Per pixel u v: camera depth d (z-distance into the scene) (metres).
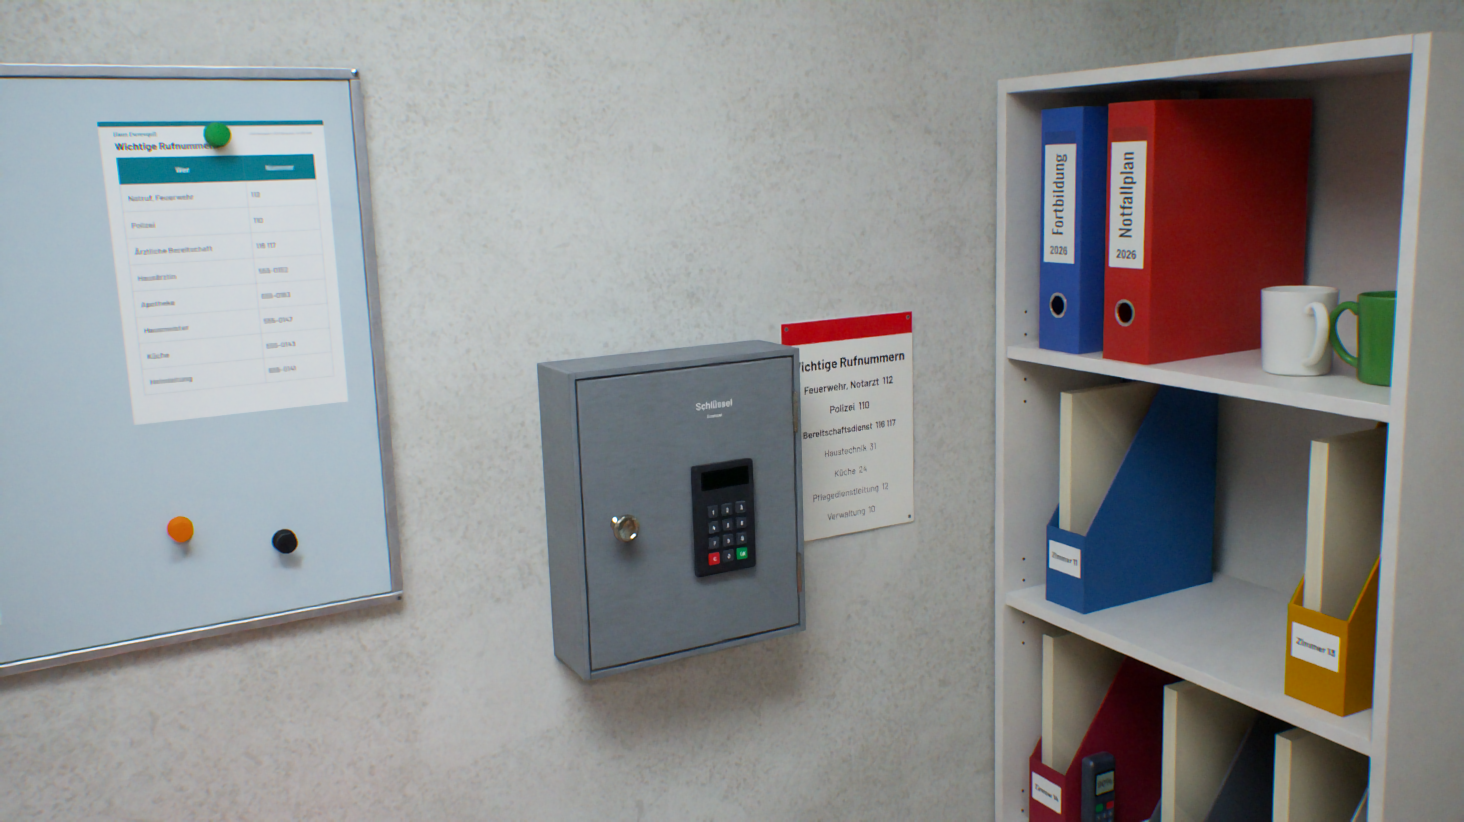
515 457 1.548
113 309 1.309
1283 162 1.704
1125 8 1.899
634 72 1.550
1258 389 1.475
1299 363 1.511
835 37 1.675
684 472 1.545
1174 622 1.766
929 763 1.928
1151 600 1.854
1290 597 1.851
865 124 1.715
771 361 1.581
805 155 1.678
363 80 1.404
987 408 1.884
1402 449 1.327
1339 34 1.721
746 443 1.580
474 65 1.459
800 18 1.646
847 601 1.813
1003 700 1.935
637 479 1.517
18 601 1.307
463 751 1.571
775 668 1.771
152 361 1.332
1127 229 1.633
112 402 1.321
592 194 1.547
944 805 1.953
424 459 1.496
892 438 1.805
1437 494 1.364
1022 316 1.847
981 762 1.977
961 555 1.900
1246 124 1.659
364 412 1.442
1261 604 1.826
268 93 1.349
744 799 1.778
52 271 1.279
